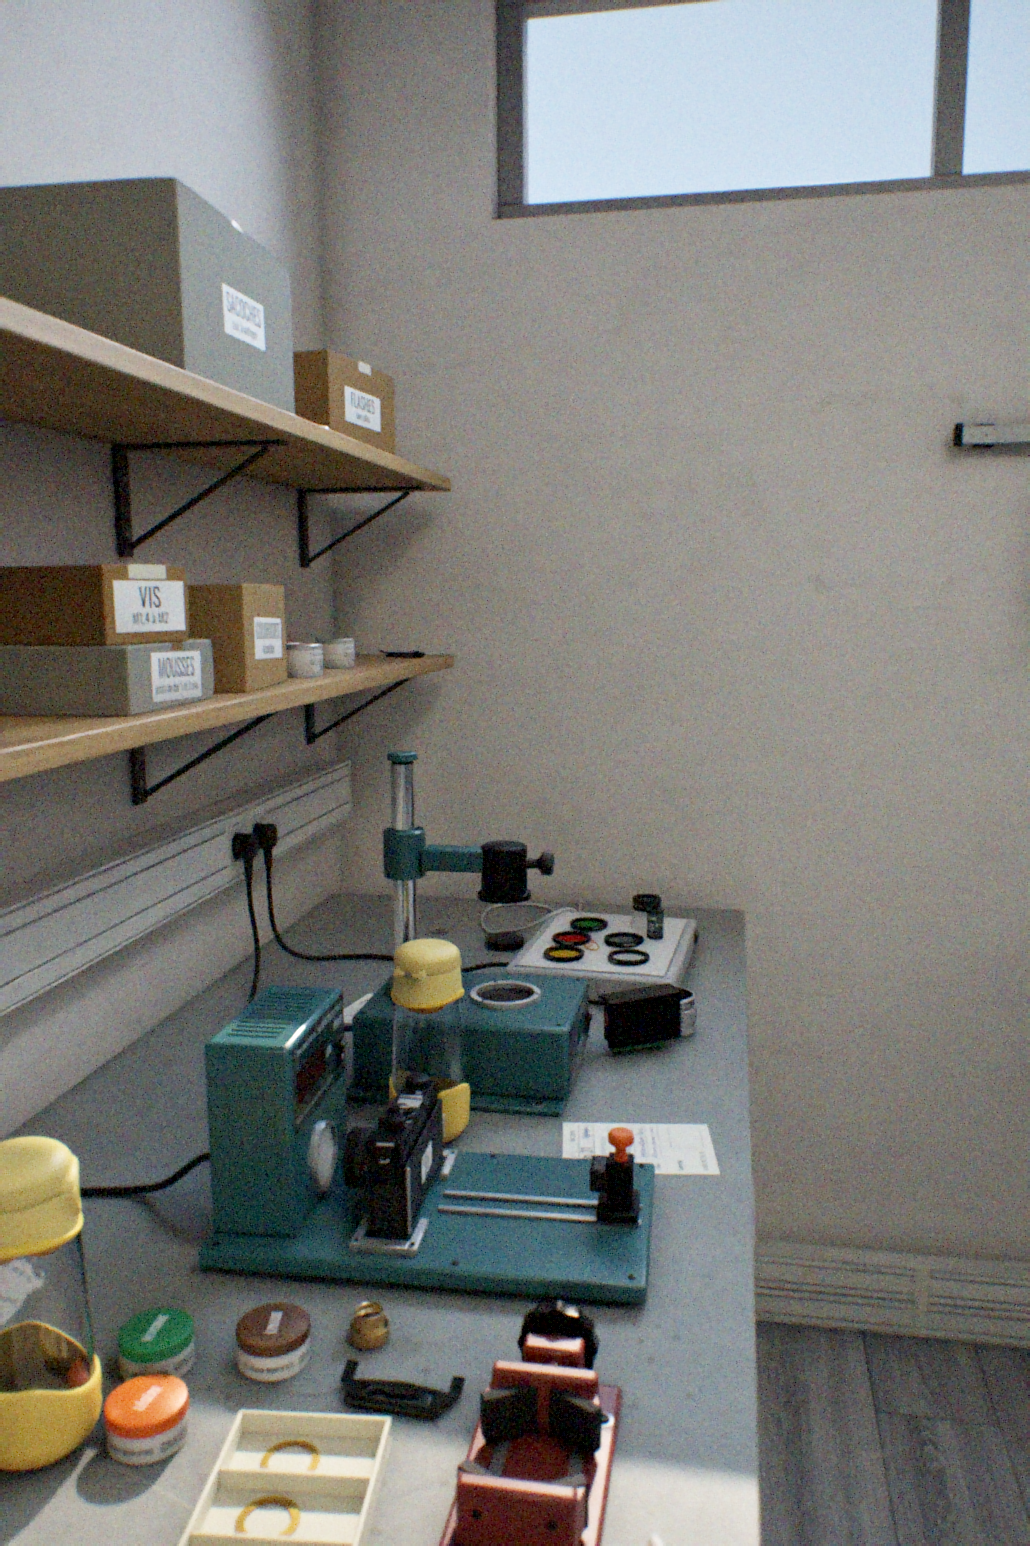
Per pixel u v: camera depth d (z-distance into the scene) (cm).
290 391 133.3
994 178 189.8
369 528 210.6
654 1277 93.8
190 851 148.7
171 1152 115.6
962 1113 207.0
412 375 205.0
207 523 162.7
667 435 198.6
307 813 189.4
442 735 214.0
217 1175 95.7
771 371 194.0
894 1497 173.0
